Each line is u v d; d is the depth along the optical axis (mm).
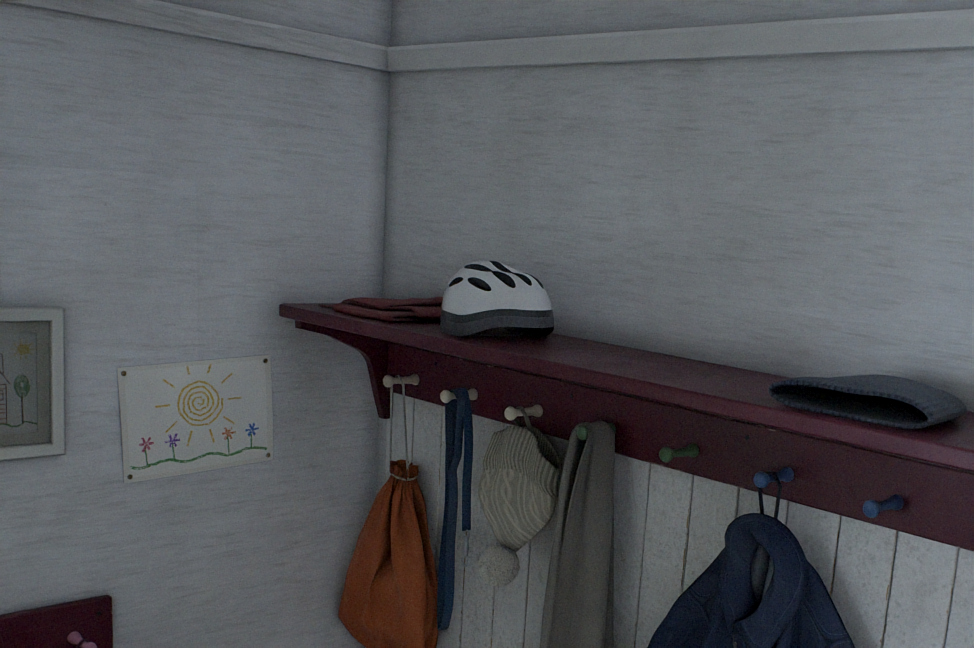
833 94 1562
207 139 1991
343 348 2288
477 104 2067
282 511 2260
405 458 2310
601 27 1841
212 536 2156
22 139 1771
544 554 2050
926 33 1443
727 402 1407
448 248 2167
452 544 2128
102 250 1896
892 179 1515
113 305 1928
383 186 2279
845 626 1624
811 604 1600
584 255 1921
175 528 2096
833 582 1630
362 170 2236
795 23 1565
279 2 2038
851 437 1290
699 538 1794
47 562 1934
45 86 1780
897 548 1552
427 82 2158
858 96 1536
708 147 1719
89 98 1832
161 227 1962
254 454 2186
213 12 1932
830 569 1631
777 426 1359
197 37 1941
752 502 1715
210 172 2007
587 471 1842
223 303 2076
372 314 1962
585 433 1817
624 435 1858
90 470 1957
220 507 2156
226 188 2035
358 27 2165
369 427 2375
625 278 1863
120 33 1847
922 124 1477
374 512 2255
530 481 1957
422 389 2217
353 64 2166
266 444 2200
